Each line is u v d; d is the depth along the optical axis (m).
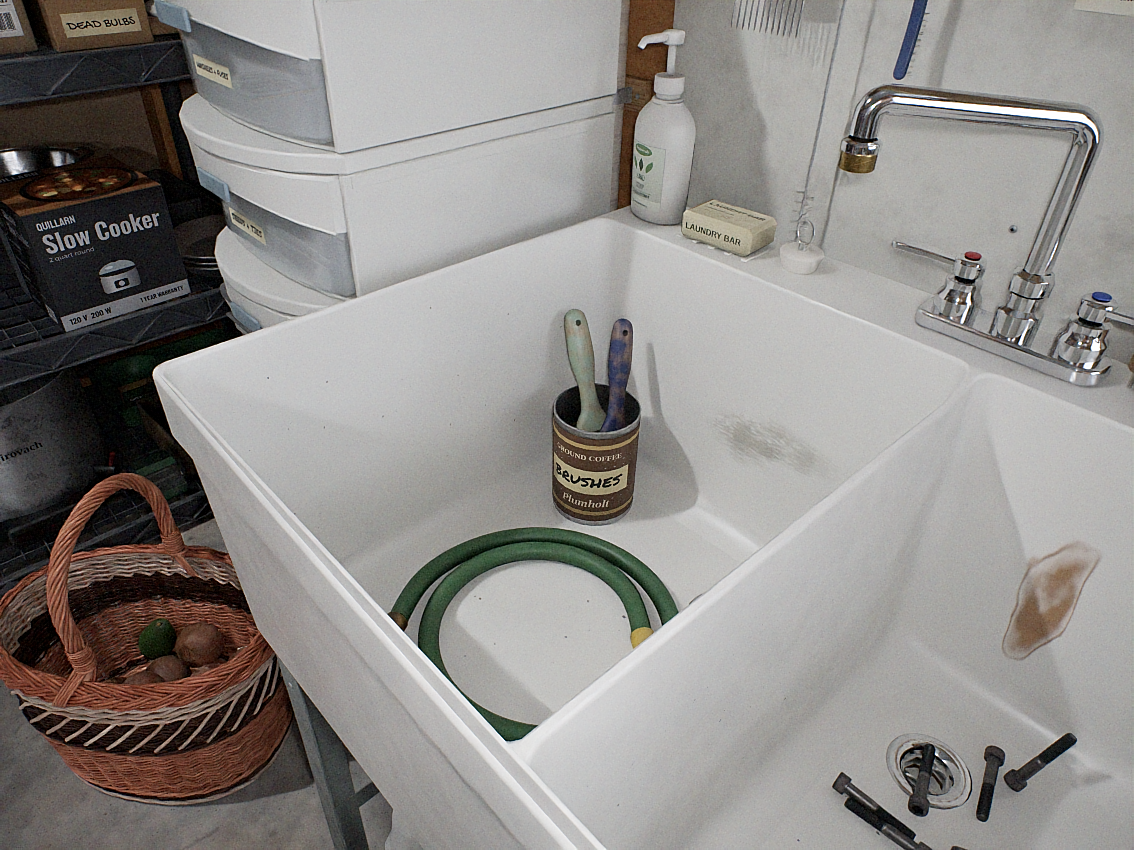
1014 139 0.717
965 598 0.739
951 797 0.675
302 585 0.528
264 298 0.861
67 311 1.363
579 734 0.416
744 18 0.823
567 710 0.405
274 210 0.785
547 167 0.917
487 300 0.846
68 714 1.085
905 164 0.799
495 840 0.456
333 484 0.804
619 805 0.491
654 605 0.835
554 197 0.946
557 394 0.989
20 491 1.517
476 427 0.914
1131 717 0.662
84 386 2.127
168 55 1.293
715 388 0.880
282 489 0.764
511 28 0.801
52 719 1.112
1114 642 0.651
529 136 0.877
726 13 0.881
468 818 0.482
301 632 0.636
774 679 0.602
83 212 1.316
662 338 0.914
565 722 0.402
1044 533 0.663
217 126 0.808
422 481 0.889
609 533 0.933
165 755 1.112
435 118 0.787
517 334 0.898
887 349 0.711
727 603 0.482
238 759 1.186
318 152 0.744
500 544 0.896
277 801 1.224
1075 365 0.631
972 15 0.704
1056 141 0.694
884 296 0.761
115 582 1.302
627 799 0.496
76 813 1.204
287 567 0.540
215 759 1.157
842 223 0.875
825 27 0.805
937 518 0.724
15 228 1.313
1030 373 0.650
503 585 0.864
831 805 0.668
